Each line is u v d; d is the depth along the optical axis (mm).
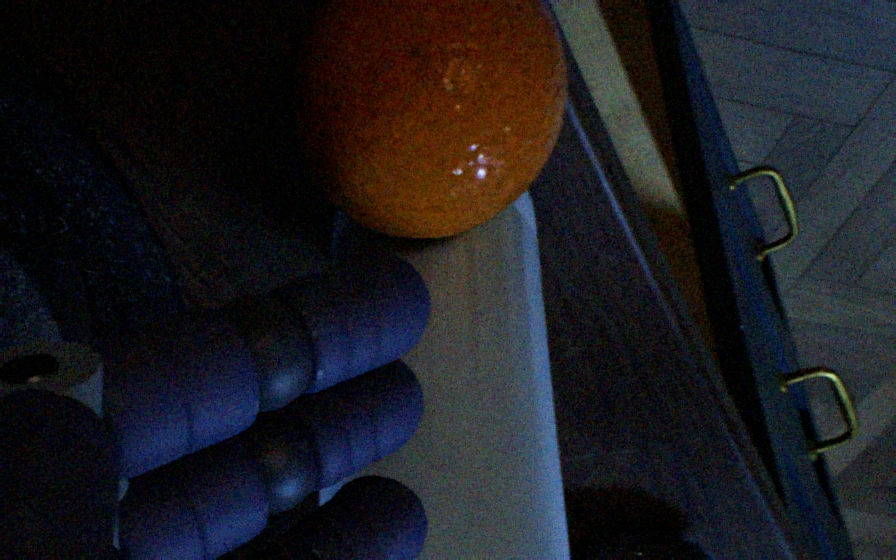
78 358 138
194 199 428
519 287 366
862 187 1484
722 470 527
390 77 310
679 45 1075
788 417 985
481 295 355
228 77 389
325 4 333
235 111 398
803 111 1407
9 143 412
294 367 148
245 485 159
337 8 324
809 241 1550
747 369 842
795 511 804
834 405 1783
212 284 459
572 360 479
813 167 1464
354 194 334
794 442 964
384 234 355
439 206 329
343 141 323
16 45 386
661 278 446
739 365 847
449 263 361
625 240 430
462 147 315
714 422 503
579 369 483
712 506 547
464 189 324
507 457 319
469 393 330
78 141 396
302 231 436
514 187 333
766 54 1354
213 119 401
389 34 310
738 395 834
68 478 118
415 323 157
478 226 373
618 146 884
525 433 329
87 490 119
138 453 140
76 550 109
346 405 167
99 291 462
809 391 1763
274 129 403
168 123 404
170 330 143
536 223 427
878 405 1777
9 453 118
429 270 360
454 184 322
